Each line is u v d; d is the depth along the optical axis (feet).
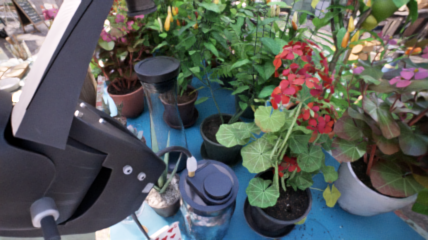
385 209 1.082
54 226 0.272
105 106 1.793
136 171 0.466
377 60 6.171
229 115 1.764
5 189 0.253
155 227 1.315
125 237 1.245
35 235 0.337
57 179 0.308
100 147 0.370
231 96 2.631
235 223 1.349
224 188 0.862
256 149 1.041
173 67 1.125
